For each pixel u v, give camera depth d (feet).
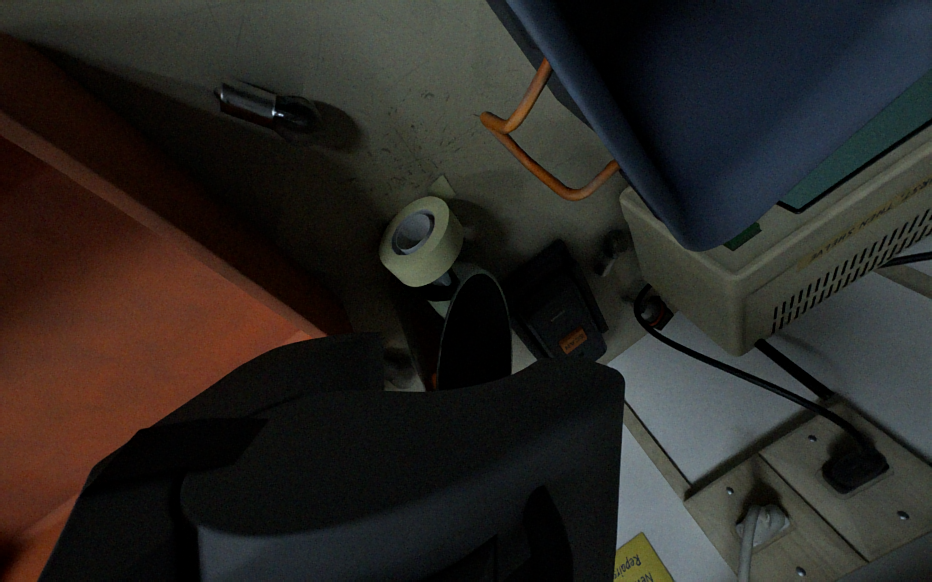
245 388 0.320
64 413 0.873
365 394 0.307
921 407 1.295
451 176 0.911
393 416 0.276
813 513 1.204
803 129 0.610
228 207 0.735
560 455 0.266
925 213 0.992
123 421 0.936
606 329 1.401
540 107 0.901
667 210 0.545
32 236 0.680
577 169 1.046
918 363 1.345
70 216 0.680
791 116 0.617
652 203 0.517
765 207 0.630
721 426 1.475
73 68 0.598
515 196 1.016
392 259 0.832
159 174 0.603
